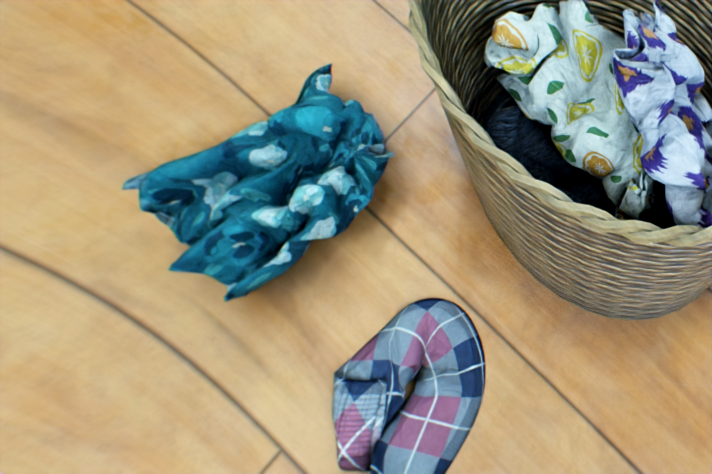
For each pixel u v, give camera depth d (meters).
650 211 0.623
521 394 0.567
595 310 0.605
